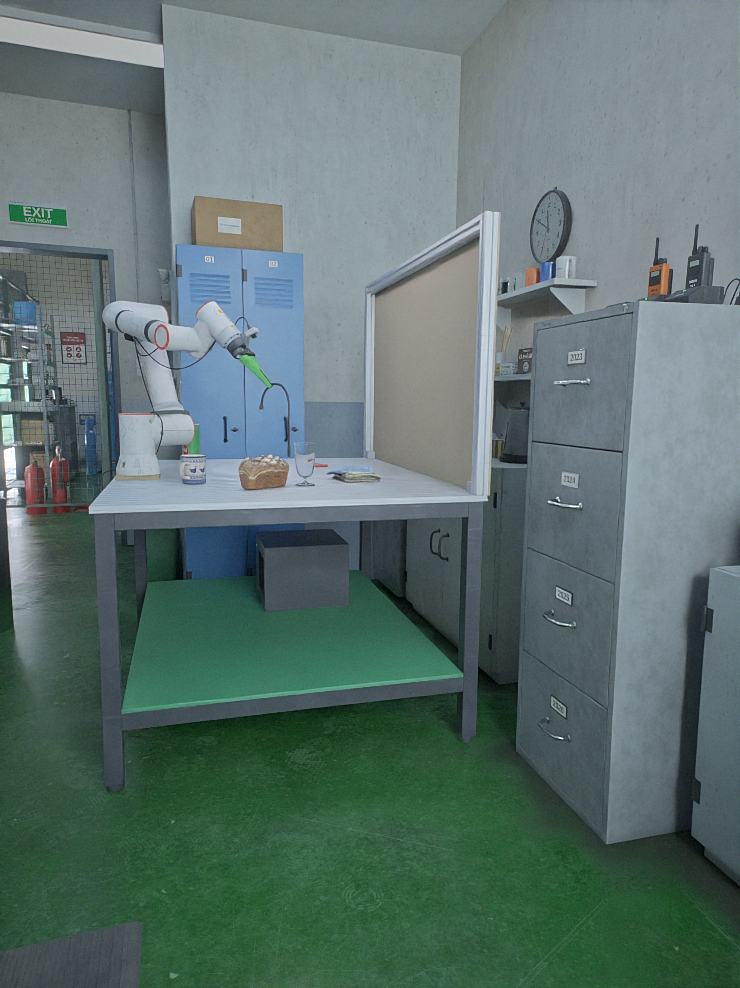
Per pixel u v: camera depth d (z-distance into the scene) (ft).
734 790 5.086
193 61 11.571
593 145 8.976
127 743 7.215
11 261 31.556
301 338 11.232
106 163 15.489
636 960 4.547
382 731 7.500
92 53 12.708
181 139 11.677
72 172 15.328
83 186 15.424
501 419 11.631
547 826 5.897
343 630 8.415
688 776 5.822
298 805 6.143
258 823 5.886
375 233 12.819
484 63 11.915
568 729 6.151
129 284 15.955
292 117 12.126
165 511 6.108
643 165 8.062
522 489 8.448
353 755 6.996
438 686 7.087
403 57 12.523
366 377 10.891
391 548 12.322
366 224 12.749
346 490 7.179
